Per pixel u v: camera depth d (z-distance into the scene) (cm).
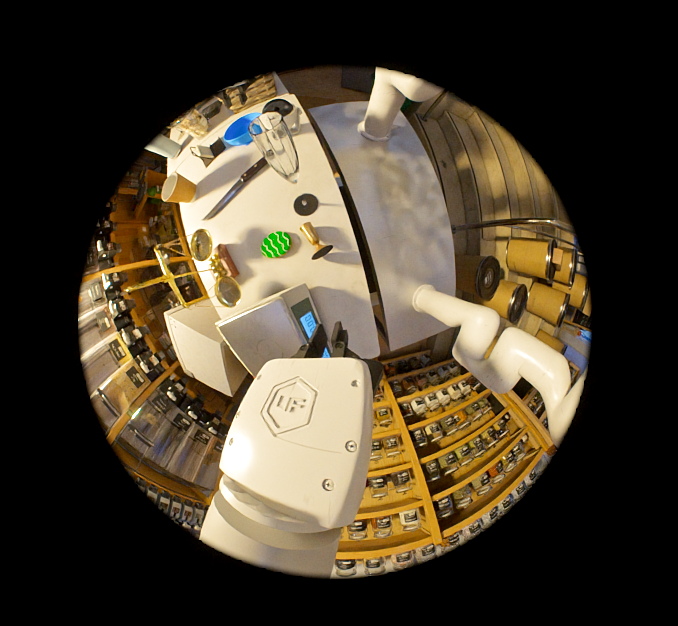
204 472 43.7
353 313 41.3
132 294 37.1
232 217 26.3
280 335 28.9
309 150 19.0
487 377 16.8
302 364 9.5
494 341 70.0
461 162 37.1
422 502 23.4
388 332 53.0
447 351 137.2
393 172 26.2
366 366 8.3
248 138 12.5
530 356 8.1
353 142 21.0
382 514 24.0
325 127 17.3
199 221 24.5
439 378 114.7
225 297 32.3
